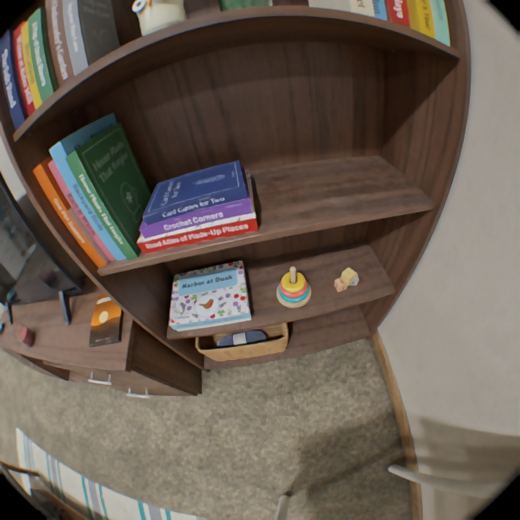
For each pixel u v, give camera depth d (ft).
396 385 2.164
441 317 1.400
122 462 1.811
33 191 0.691
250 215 1.205
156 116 1.328
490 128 0.557
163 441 2.210
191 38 0.571
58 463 1.265
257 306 2.202
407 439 1.611
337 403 2.428
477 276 0.963
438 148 1.010
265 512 1.339
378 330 2.776
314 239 2.526
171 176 1.734
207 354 2.571
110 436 2.140
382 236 2.161
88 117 1.137
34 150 0.648
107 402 2.616
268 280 2.406
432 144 1.054
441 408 1.193
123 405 2.609
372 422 2.095
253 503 1.472
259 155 1.726
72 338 1.653
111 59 0.447
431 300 1.550
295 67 1.198
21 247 1.233
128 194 1.235
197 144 1.573
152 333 1.872
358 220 1.246
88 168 0.820
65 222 0.962
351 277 2.018
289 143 1.674
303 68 1.205
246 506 1.434
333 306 2.061
